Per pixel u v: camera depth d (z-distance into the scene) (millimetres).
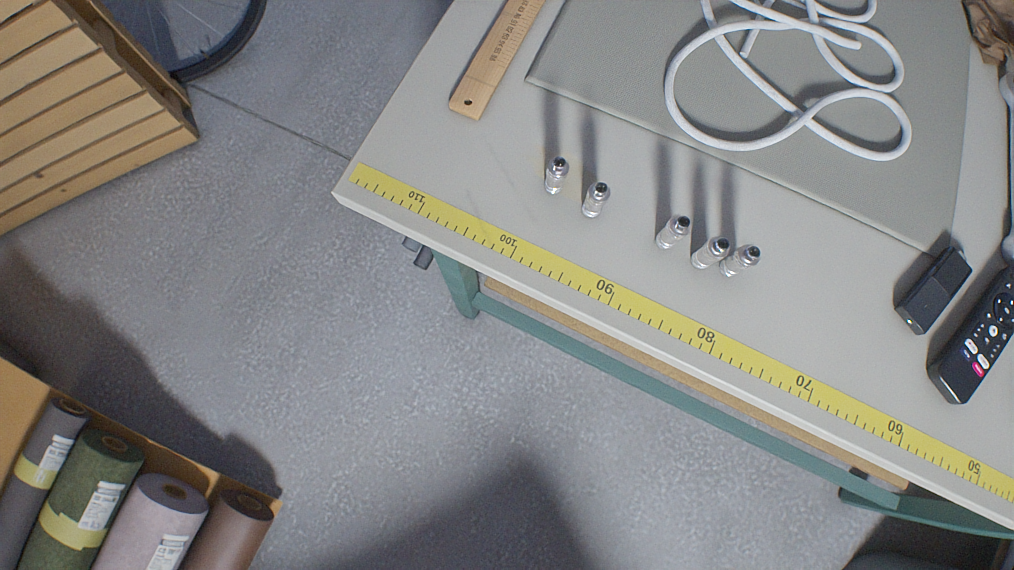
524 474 1225
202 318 1335
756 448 1229
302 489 1221
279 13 1588
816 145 506
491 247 486
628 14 549
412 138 517
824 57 532
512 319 1099
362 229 1392
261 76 1526
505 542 1185
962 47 540
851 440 434
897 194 491
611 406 1263
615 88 525
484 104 518
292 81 1519
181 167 1451
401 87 532
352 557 1179
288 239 1388
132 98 1212
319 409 1271
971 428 432
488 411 1264
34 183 1283
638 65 532
